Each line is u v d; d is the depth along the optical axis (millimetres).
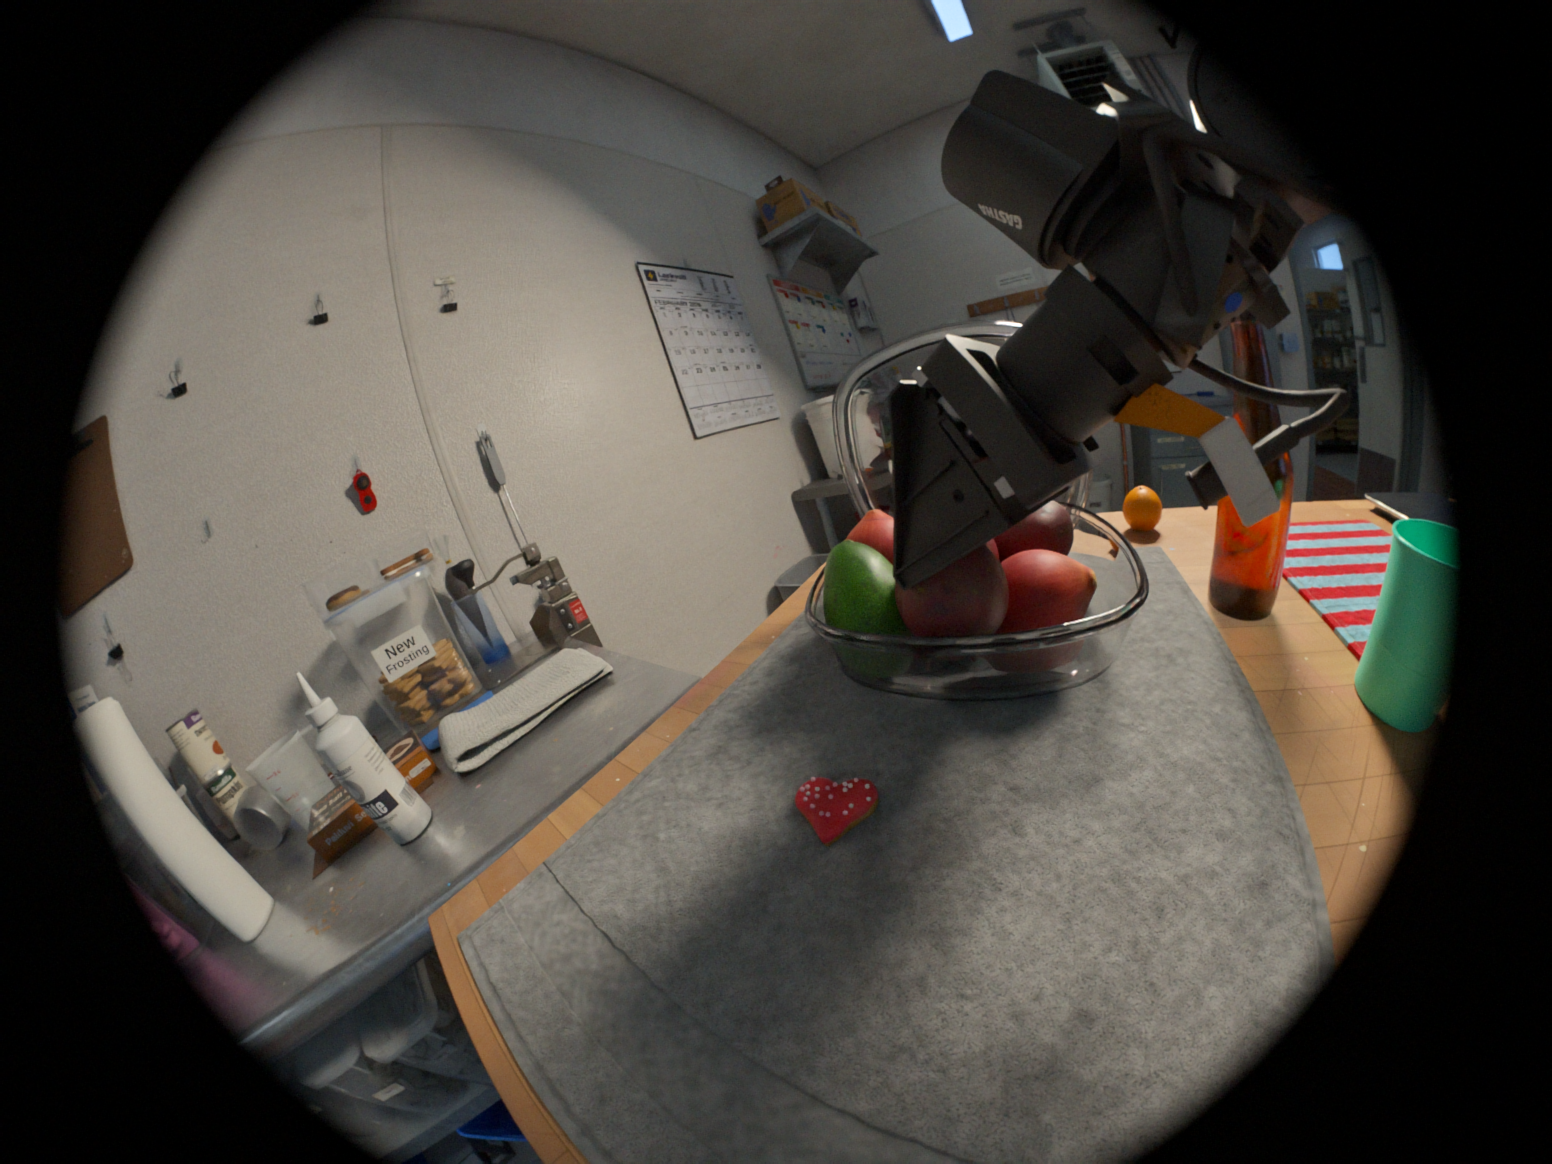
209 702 243
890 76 968
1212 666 138
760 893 146
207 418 228
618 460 966
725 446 1264
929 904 116
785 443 1515
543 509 817
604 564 940
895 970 95
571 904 153
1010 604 203
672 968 115
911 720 223
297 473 401
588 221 814
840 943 113
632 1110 52
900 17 535
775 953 115
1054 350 101
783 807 193
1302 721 71
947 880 123
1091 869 96
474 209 563
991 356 129
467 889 165
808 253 1665
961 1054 56
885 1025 76
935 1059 58
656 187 977
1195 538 251
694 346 1136
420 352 562
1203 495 83
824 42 739
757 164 1423
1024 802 141
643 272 967
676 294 1070
